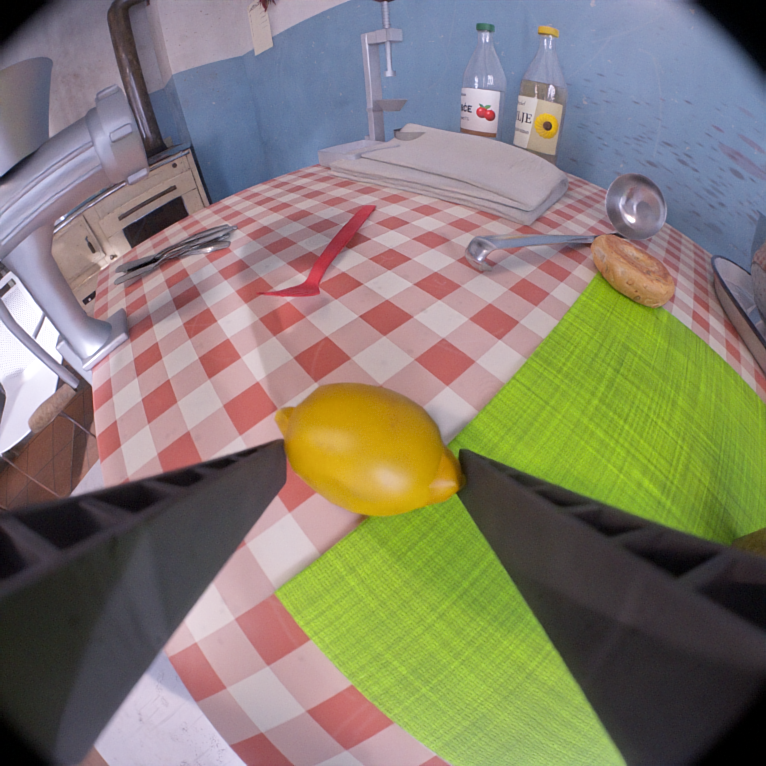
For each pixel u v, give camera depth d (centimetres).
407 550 11.0
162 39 55.2
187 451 14.4
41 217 10.1
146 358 19.0
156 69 78.4
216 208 36.7
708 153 18.7
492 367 16.2
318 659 8.6
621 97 25.2
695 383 13.9
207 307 21.6
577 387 14.7
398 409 9.9
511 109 44.2
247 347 18.5
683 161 24.0
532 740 5.2
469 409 14.8
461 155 36.2
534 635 8.2
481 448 13.3
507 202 26.5
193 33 60.5
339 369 16.8
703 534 8.5
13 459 97.5
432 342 17.5
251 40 73.4
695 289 20.8
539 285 20.4
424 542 11.1
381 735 6.4
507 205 26.8
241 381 16.9
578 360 15.8
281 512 12.4
